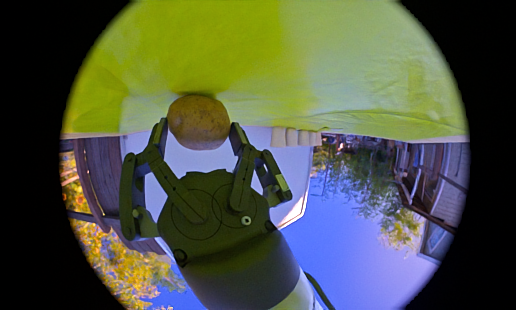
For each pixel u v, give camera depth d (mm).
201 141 86
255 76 71
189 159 395
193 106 74
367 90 54
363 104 80
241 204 60
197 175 64
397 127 107
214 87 81
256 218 67
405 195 1347
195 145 85
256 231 59
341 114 159
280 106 153
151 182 290
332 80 61
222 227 52
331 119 217
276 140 487
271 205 87
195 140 82
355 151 8963
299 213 983
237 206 58
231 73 63
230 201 57
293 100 123
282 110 167
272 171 102
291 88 92
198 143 86
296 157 780
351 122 209
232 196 60
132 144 213
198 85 71
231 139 124
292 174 787
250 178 78
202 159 429
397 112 54
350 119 181
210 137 90
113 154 191
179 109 68
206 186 62
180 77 50
